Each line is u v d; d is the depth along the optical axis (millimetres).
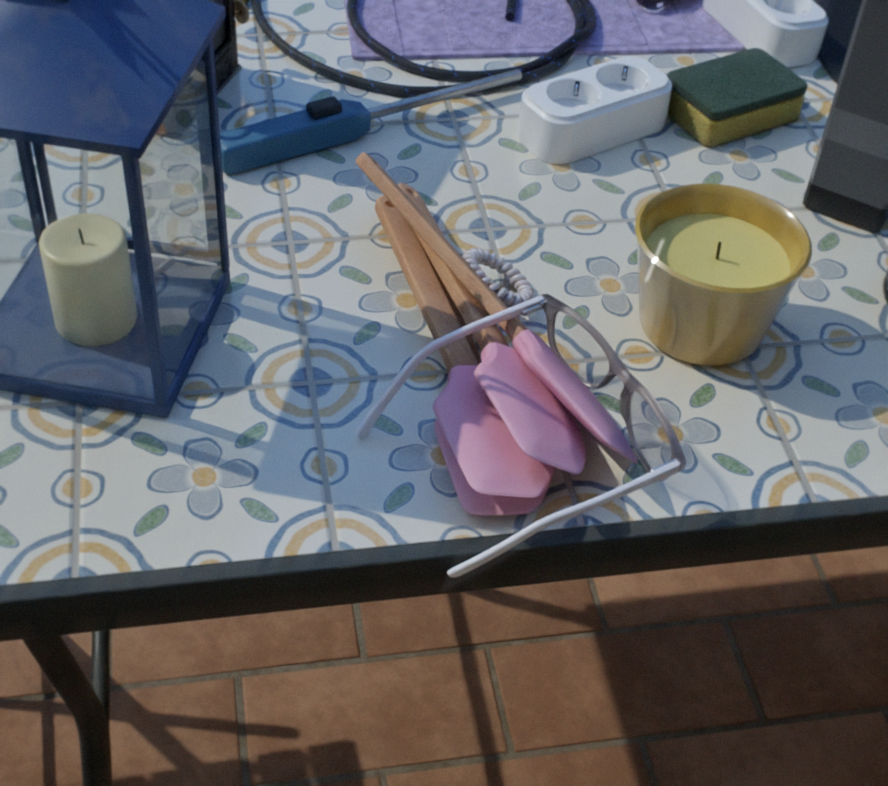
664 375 841
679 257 834
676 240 846
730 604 1637
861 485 783
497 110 1045
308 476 766
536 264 913
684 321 817
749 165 1009
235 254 904
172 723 1483
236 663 1542
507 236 933
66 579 707
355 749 1471
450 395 769
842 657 1589
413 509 753
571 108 980
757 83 1031
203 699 1506
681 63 1109
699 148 1022
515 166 993
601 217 954
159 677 1525
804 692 1552
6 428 781
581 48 1111
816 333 876
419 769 1460
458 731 1494
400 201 870
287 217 936
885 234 956
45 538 725
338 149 997
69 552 720
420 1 1153
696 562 773
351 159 989
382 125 1023
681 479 779
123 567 714
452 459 767
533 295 875
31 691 1503
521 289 877
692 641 1595
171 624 1576
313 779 1446
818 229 957
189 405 802
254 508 748
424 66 1070
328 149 997
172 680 1524
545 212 955
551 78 1082
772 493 775
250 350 838
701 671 1565
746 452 797
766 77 1038
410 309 873
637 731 1504
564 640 1587
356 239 922
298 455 778
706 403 825
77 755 1449
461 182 976
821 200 961
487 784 1449
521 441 722
